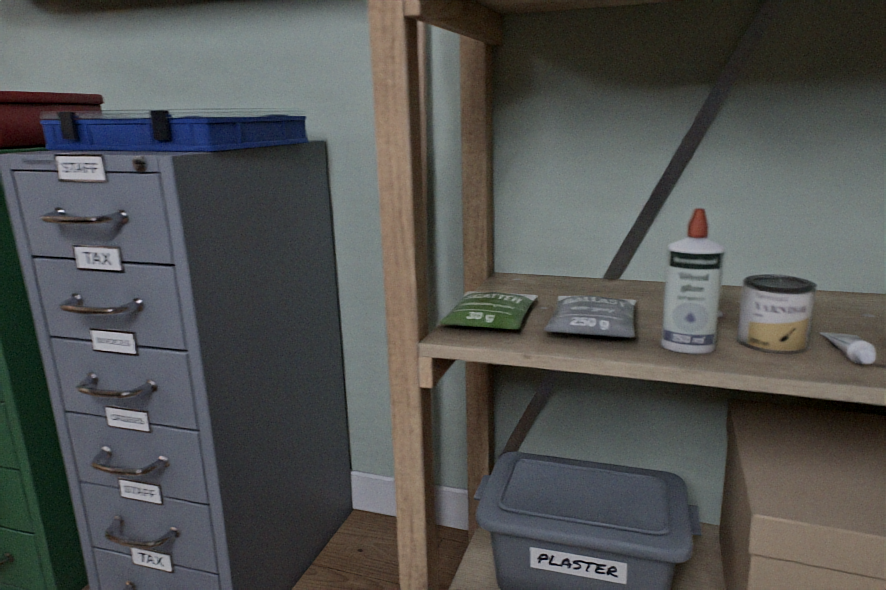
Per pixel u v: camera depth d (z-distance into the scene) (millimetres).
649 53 988
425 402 853
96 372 978
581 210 1086
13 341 1047
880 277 974
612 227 1077
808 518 750
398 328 813
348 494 1384
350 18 1123
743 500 831
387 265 793
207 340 916
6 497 1130
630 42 992
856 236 969
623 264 1074
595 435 1192
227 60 1221
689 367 715
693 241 726
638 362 732
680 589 1002
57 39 1331
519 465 1077
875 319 856
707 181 1012
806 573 762
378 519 1381
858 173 946
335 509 1331
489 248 1118
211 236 909
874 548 725
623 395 1153
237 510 1012
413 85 741
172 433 963
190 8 1216
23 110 1075
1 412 1072
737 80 961
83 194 890
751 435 936
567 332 787
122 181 862
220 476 966
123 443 1002
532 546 949
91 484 1053
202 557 1016
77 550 1193
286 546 1159
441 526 1352
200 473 968
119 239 892
